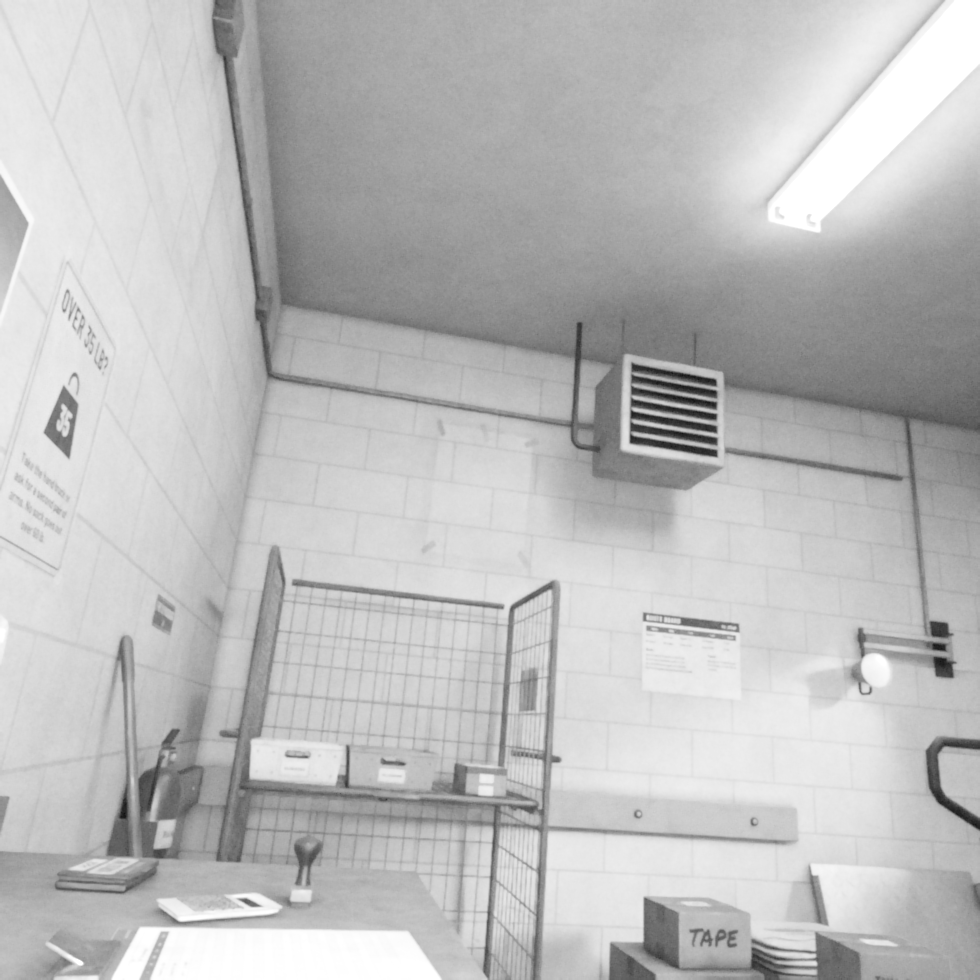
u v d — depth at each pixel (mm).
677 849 3278
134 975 588
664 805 3284
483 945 3006
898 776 3600
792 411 4072
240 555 3233
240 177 2211
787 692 3599
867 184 2560
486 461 3603
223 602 3110
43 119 944
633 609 3550
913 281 3048
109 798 1739
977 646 3902
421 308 3543
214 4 1659
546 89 2291
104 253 1217
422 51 2198
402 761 2767
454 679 3194
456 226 2947
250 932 730
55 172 999
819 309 3290
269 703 3090
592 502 3662
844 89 2206
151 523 1761
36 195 955
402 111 2418
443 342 3735
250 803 2939
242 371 2749
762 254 2961
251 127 2267
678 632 3565
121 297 1328
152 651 1959
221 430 2496
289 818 2986
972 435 4295
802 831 3421
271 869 1066
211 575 2714
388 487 3461
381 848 3027
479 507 3529
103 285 1233
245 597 3188
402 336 3695
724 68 2171
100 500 1373
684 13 2019
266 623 2629
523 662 3366
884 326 3376
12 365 956
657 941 2758
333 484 3409
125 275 1333
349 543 3349
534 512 3582
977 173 2474
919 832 3542
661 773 3357
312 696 3134
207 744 2998
